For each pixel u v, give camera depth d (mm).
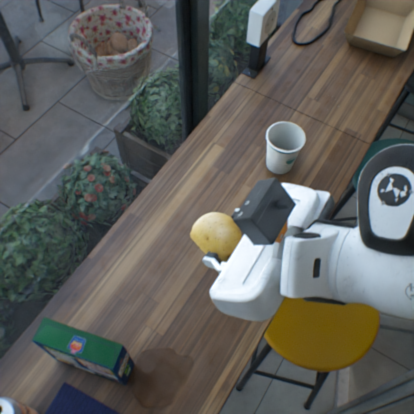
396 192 433
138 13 2235
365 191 453
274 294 531
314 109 1065
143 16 2222
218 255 615
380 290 453
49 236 1321
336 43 1185
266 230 505
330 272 485
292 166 979
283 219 523
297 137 933
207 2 968
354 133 1029
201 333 791
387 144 1386
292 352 1062
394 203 433
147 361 765
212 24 1910
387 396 1057
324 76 1121
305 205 584
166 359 768
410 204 424
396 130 2277
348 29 1168
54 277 1334
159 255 866
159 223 902
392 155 446
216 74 1766
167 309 812
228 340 786
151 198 931
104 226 1572
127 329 793
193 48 1039
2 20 2143
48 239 1299
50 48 2545
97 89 2332
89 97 2359
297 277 466
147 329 793
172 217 909
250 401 1618
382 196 441
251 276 543
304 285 473
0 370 754
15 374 751
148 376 753
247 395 1628
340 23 1226
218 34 1908
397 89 1102
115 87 2266
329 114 1057
